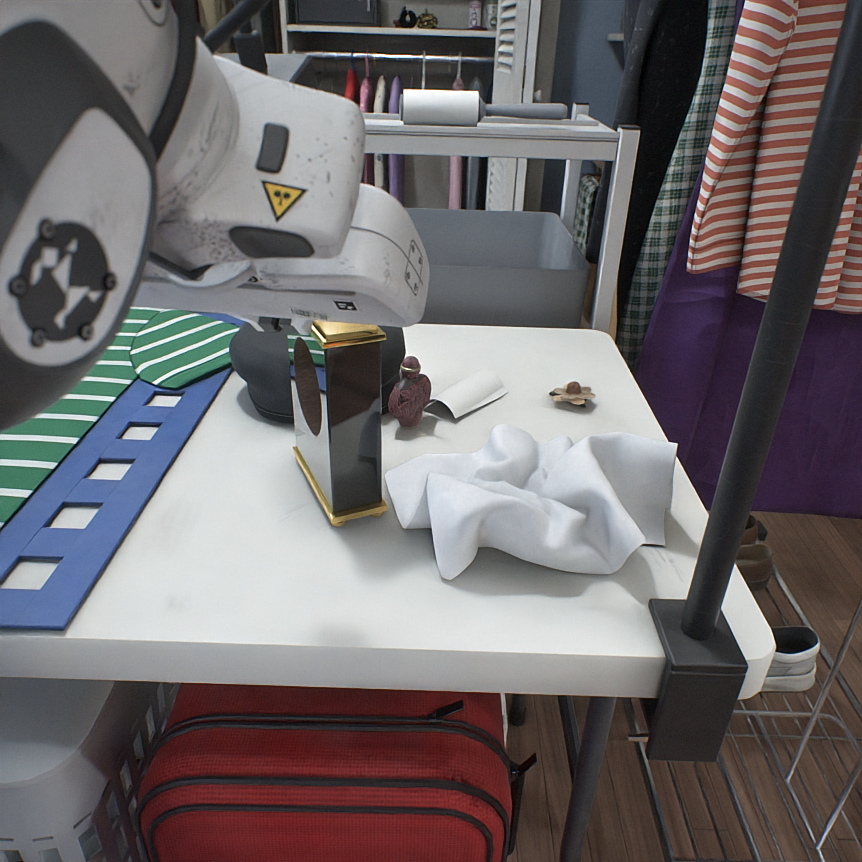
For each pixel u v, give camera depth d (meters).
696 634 0.470
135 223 0.207
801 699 1.352
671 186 0.991
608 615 0.501
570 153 0.925
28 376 0.185
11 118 0.166
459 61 2.774
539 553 0.515
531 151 0.924
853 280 0.796
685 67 1.043
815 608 1.573
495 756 0.659
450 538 0.513
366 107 2.721
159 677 0.485
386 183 2.939
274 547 0.557
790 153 0.738
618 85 2.411
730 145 0.701
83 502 0.593
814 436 1.045
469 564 0.534
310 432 0.594
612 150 0.922
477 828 0.616
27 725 0.622
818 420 1.031
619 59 2.373
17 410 0.194
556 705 1.324
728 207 0.769
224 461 0.666
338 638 0.475
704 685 0.463
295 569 0.535
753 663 0.471
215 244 0.279
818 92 0.711
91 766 0.652
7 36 0.170
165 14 0.221
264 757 0.621
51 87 0.174
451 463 0.648
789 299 0.357
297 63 0.357
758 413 0.389
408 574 0.533
